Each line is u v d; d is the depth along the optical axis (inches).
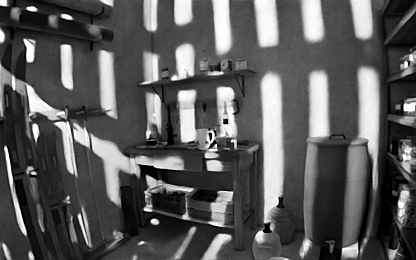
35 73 59.37
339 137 69.14
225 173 97.12
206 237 87.04
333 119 77.02
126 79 93.02
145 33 101.79
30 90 58.33
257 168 90.98
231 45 89.78
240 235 75.87
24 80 56.01
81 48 73.27
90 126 78.10
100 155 81.95
